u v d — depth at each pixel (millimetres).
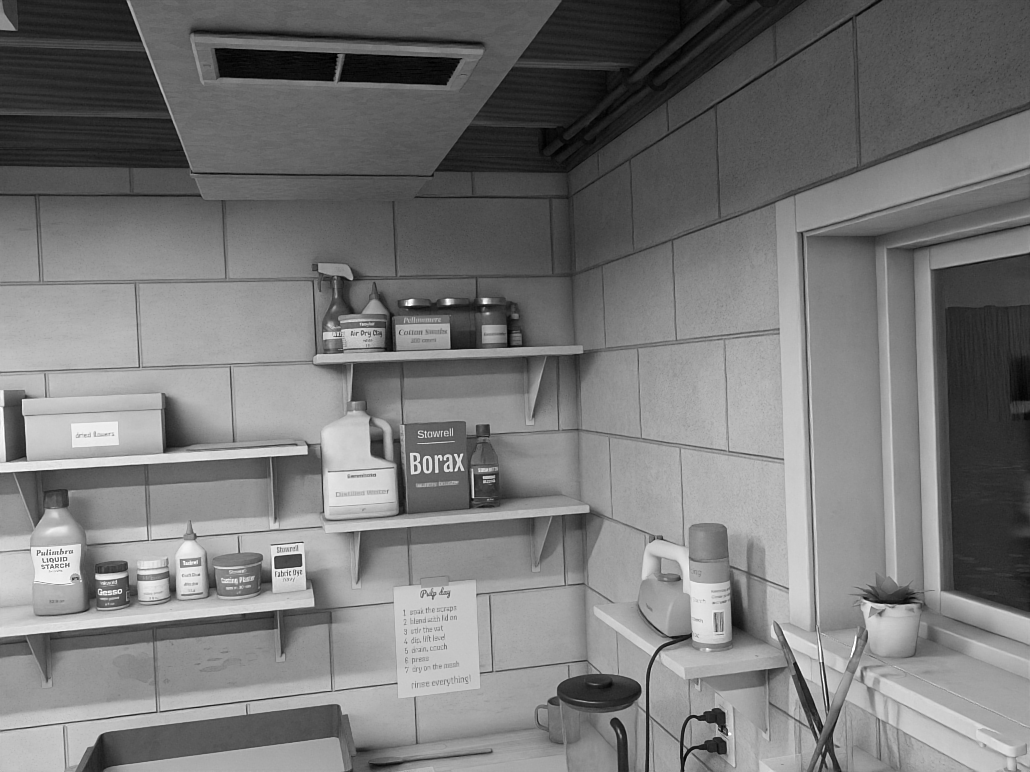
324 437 2160
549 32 1699
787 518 1449
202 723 2130
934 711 1094
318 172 1593
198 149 1406
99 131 2186
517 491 2441
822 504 1400
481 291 2411
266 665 2292
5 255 2141
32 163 2149
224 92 1139
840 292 1403
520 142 2432
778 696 1527
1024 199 1134
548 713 2361
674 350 1859
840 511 1407
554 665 2471
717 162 1647
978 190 1061
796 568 1431
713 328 1691
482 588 2421
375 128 1330
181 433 2238
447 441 2253
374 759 2275
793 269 1400
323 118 1269
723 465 1678
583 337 2398
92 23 1513
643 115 1946
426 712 2389
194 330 2242
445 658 2398
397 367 2361
